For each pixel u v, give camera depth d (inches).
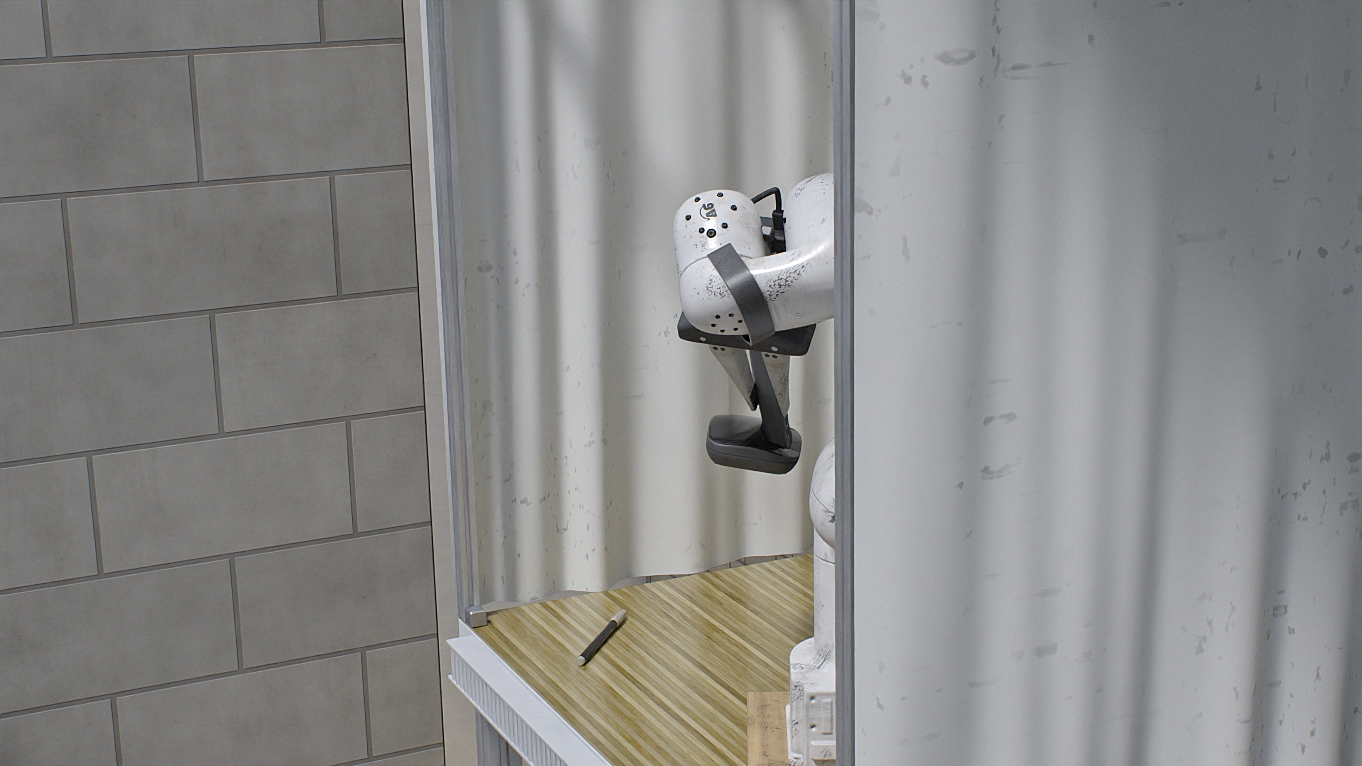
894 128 49.20
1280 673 59.01
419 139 119.08
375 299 120.01
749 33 85.54
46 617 115.45
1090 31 50.98
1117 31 51.19
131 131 111.70
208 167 113.99
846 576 52.30
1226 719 57.79
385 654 125.26
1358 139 55.25
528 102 81.47
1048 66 50.79
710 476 88.90
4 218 109.73
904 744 53.15
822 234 63.88
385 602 124.51
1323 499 57.66
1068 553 54.21
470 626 83.33
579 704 75.30
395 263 120.08
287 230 116.77
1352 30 54.55
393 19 116.84
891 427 51.00
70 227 111.37
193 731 120.82
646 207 85.40
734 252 64.34
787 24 86.00
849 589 52.30
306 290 118.03
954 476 51.94
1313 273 56.11
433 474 124.08
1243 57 53.36
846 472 51.59
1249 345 55.23
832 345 90.88
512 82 81.20
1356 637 59.48
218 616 119.96
